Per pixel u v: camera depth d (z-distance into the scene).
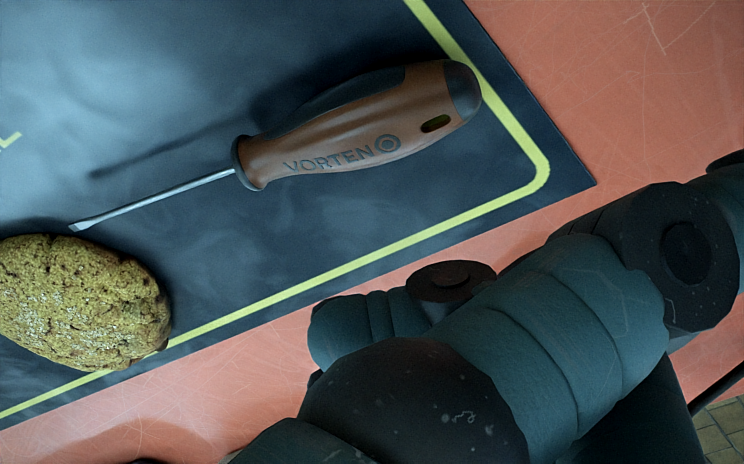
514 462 0.070
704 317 0.084
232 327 0.347
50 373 0.380
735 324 0.348
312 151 0.237
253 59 0.241
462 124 0.234
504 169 0.275
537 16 0.230
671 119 0.259
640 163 0.274
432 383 0.070
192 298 0.332
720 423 2.384
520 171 0.275
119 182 0.280
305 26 0.232
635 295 0.080
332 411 0.070
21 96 0.250
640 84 0.248
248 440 0.432
